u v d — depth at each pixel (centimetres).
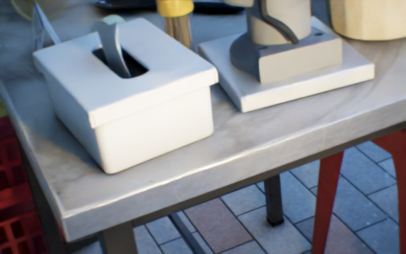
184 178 64.4
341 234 168.9
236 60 76.0
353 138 70.6
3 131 186.0
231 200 184.8
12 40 94.7
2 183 165.7
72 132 71.5
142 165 66.3
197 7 94.4
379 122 71.1
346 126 69.5
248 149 66.5
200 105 66.9
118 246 69.2
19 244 177.3
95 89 64.4
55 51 72.4
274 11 72.5
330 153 75.7
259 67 71.9
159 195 64.1
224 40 82.6
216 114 72.5
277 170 73.8
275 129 68.8
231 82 73.9
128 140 64.6
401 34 81.3
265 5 71.3
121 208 63.1
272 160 67.6
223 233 174.3
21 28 97.9
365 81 74.6
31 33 96.0
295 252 165.6
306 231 171.3
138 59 68.8
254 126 69.7
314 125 68.6
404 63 76.9
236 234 173.4
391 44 81.0
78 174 66.3
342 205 177.9
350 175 187.8
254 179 73.0
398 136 121.9
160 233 177.0
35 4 88.7
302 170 192.2
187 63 66.6
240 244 170.3
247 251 167.8
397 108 71.2
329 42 72.9
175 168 65.3
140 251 172.2
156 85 63.7
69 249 154.0
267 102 72.1
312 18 84.9
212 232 175.1
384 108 70.5
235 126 70.1
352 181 185.6
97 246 175.6
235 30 89.0
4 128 187.3
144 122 64.7
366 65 73.7
